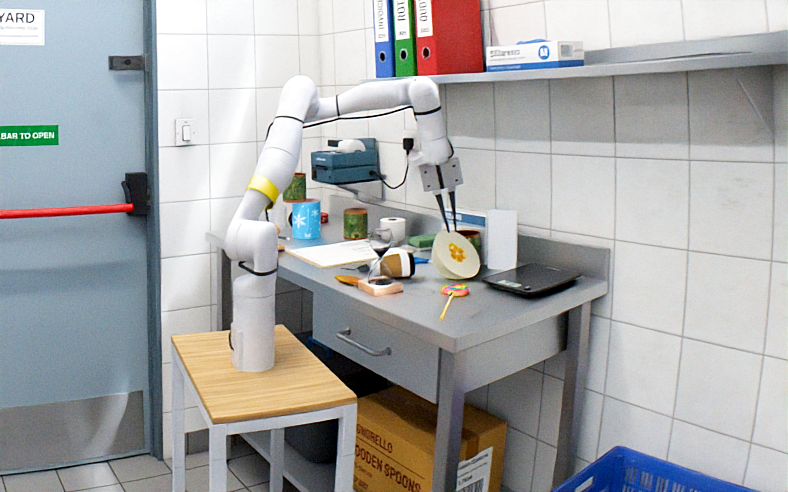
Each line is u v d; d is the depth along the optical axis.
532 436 1.457
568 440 1.282
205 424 2.250
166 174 2.327
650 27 1.290
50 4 2.319
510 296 1.330
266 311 1.338
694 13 1.184
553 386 1.428
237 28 2.496
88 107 2.320
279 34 2.556
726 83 1.103
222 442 1.109
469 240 1.593
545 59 1.397
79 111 2.307
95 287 2.241
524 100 1.643
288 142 1.532
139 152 2.363
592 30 1.446
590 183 1.418
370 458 1.544
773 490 0.828
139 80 2.397
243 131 2.452
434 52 1.695
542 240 1.520
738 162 1.060
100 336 2.222
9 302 2.132
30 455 2.069
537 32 1.612
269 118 2.496
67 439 2.123
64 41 2.320
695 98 1.171
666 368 1.139
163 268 2.278
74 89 2.311
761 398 0.913
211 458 1.110
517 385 1.541
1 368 2.088
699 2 1.173
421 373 1.250
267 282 1.345
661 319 1.177
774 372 0.901
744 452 0.914
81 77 2.325
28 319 2.145
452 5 1.738
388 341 1.364
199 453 2.216
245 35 2.504
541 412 1.446
